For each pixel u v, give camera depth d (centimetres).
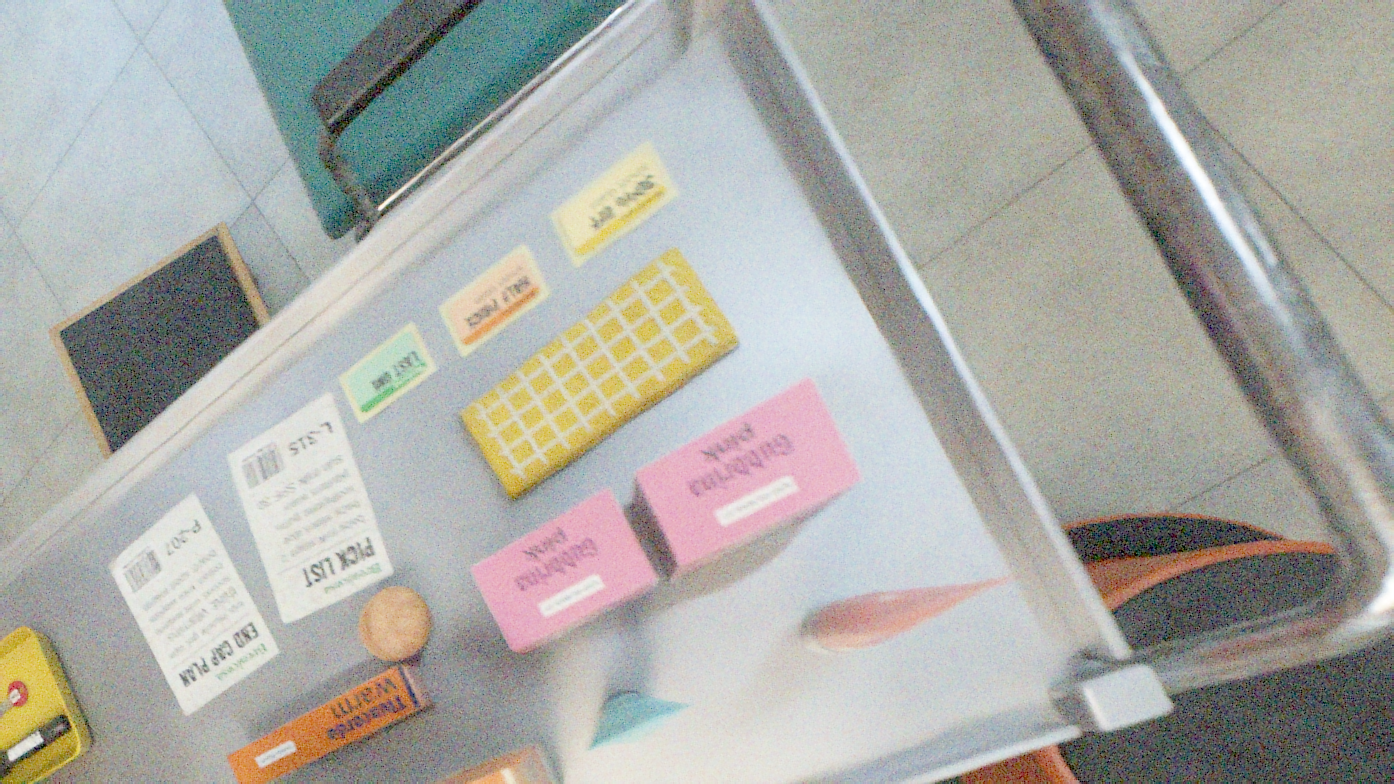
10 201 169.2
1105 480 95.6
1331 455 29.1
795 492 34.7
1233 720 65.5
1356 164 83.6
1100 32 30.3
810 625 39.3
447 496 49.2
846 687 40.8
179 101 147.2
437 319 48.0
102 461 166.7
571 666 47.0
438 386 48.5
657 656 44.7
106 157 156.4
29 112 163.8
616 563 38.4
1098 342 94.4
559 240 44.3
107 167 156.6
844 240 38.5
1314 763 63.7
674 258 40.5
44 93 161.4
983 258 98.1
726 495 35.9
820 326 39.3
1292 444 29.8
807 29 103.2
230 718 59.0
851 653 40.5
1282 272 28.9
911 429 38.2
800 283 39.5
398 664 52.1
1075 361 95.5
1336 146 84.1
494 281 46.0
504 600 41.2
